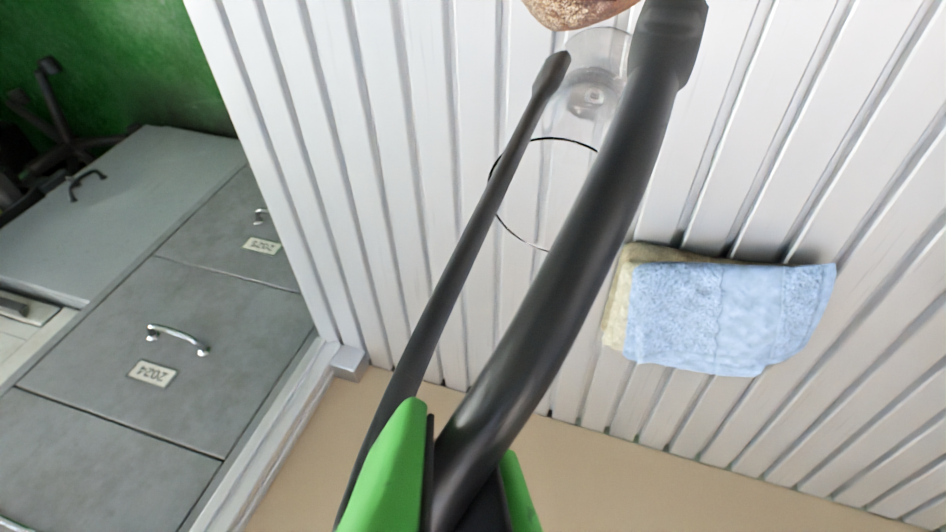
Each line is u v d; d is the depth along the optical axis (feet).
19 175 5.762
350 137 1.564
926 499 1.931
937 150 1.077
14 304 4.073
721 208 1.335
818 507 2.126
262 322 3.147
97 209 4.771
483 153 1.450
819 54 1.057
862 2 0.942
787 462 2.046
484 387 0.194
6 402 2.813
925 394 1.564
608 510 2.122
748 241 1.379
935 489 1.872
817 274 1.285
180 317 3.186
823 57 1.052
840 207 1.231
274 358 2.969
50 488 2.493
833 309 1.449
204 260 3.516
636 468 2.237
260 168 1.797
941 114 1.064
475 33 1.212
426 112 1.413
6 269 4.272
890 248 1.265
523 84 1.265
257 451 2.188
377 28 1.282
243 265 3.477
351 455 2.281
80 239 4.500
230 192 4.012
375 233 1.849
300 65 1.435
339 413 2.416
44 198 4.897
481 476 0.198
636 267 1.398
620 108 0.237
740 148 1.207
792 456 2.007
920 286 1.312
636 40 0.264
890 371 1.544
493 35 1.202
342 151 1.672
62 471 2.548
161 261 3.518
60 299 4.172
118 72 5.591
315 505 2.140
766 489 2.175
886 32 0.962
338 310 2.314
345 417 2.403
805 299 1.311
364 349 2.525
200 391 2.834
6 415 2.760
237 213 3.841
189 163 5.232
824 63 1.037
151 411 2.758
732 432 2.020
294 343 3.037
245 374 2.901
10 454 2.613
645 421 2.236
